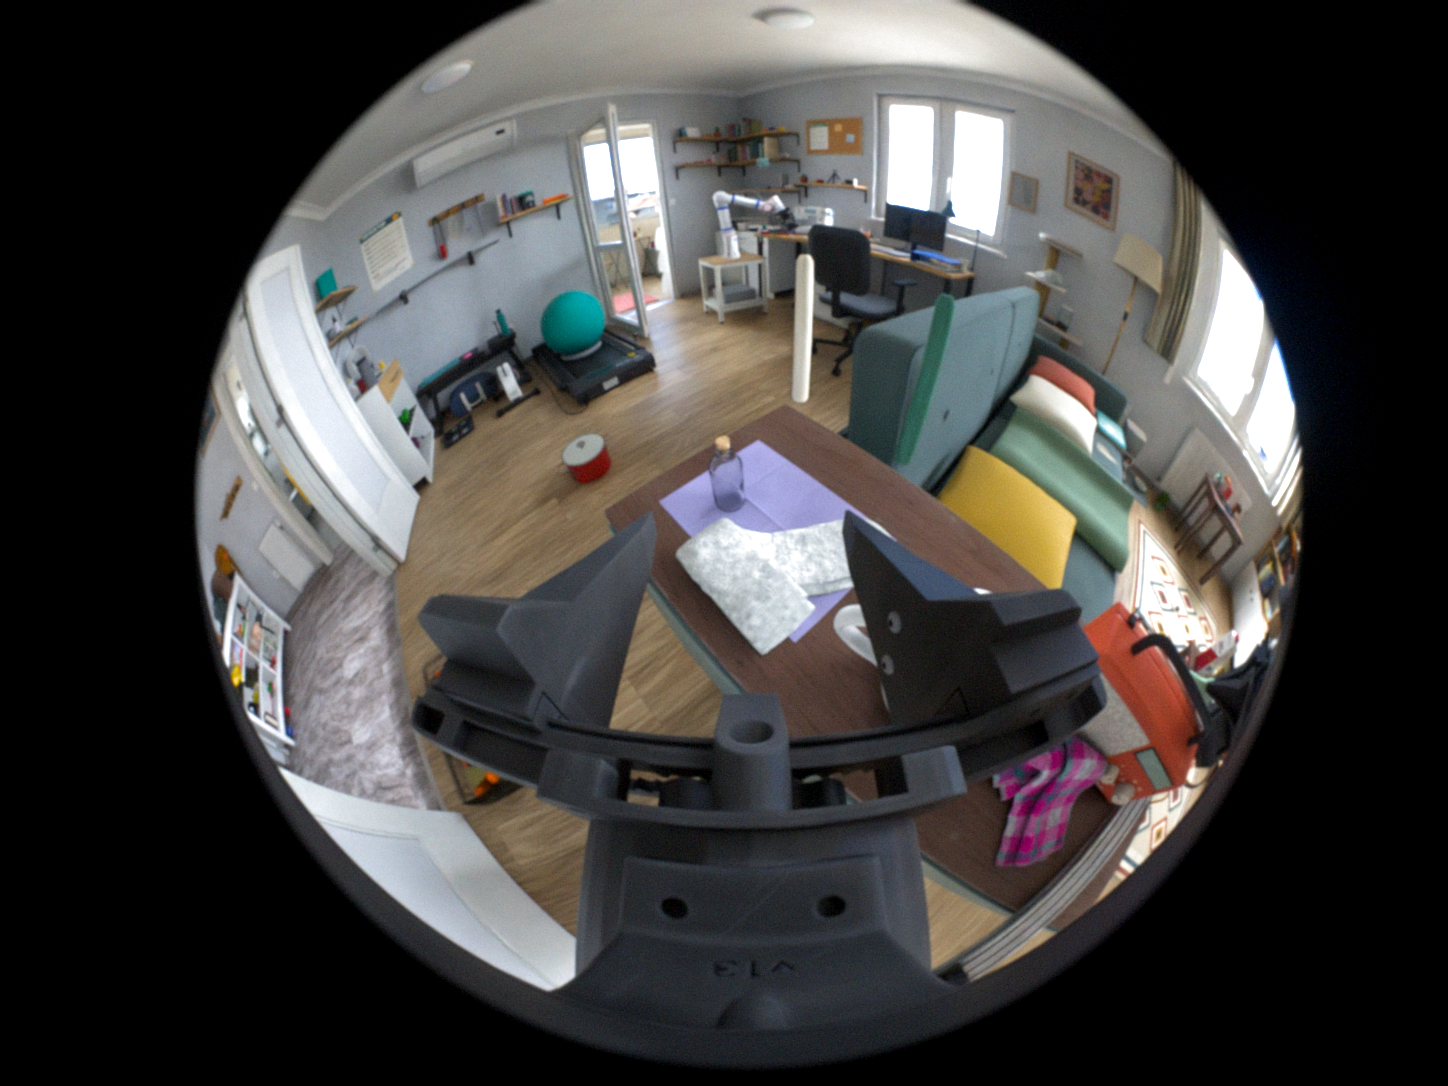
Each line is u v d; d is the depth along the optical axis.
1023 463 0.855
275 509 0.686
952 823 0.195
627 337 2.722
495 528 1.427
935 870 0.180
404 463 1.481
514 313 2.289
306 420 0.564
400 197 0.752
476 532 1.416
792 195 2.505
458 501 1.569
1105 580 0.634
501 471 1.694
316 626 0.938
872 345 0.538
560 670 0.067
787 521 0.426
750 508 0.442
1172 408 0.985
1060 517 0.660
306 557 1.030
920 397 0.293
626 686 0.992
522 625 0.055
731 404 1.908
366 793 0.448
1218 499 0.621
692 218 2.760
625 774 0.055
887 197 1.952
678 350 2.429
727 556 0.360
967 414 0.893
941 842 0.185
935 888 0.487
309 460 0.635
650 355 2.154
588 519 1.433
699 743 0.057
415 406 1.741
